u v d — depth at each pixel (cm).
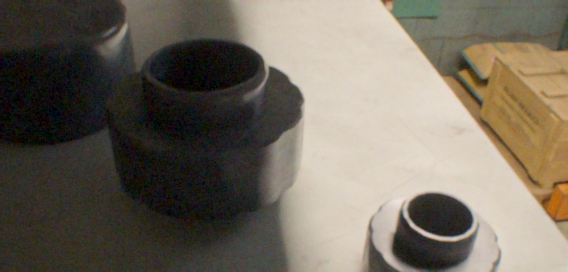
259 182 31.9
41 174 38.1
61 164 39.1
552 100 265.4
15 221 34.3
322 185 38.2
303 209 36.2
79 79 39.2
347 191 37.8
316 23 60.4
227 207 31.9
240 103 31.2
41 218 34.6
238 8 63.1
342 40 57.1
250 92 31.4
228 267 32.0
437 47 359.8
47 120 39.7
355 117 45.3
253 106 32.1
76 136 41.3
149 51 53.8
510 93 292.6
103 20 40.6
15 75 37.3
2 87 37.9
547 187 275.7
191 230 34.3
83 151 40.4
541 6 354.3
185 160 30.0
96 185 37.4
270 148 31.1
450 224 29.8
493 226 35.4
